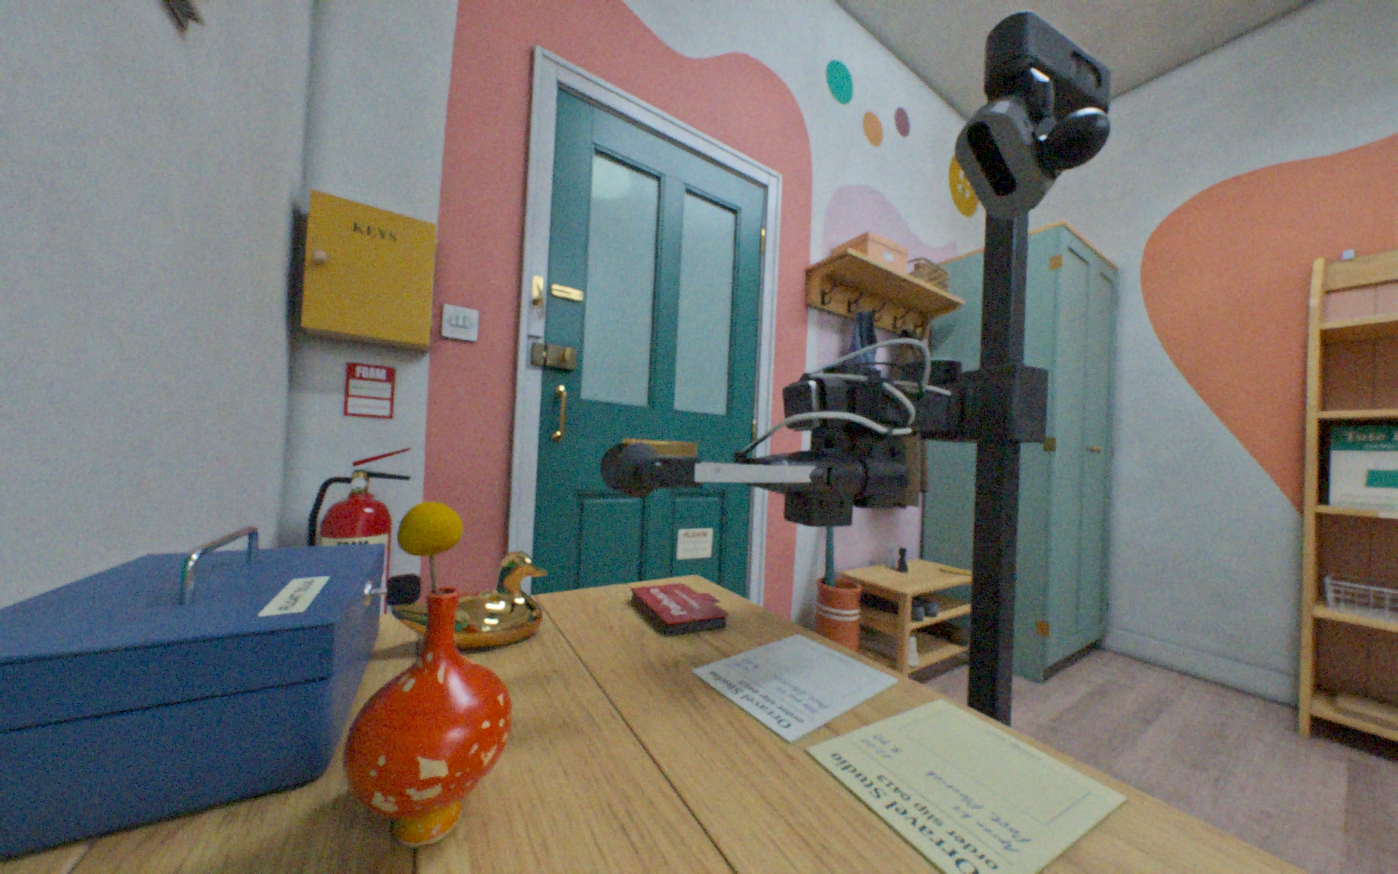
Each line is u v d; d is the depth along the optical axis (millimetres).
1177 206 2093
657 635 432
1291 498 1779
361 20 1014
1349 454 1541
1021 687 1793
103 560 412
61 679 184
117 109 397
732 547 1628
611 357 1382
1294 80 1823
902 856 202
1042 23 442
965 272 2168
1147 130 2194
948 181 2407
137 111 423
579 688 329
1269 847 1067
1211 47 2007
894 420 402
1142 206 2196
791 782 244
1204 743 1474
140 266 440
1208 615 1949
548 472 1261
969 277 2151
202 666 205
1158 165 2155
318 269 909
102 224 387
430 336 1096
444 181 1108
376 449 1039
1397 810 1211
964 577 1902
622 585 586
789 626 472
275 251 817
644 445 303
